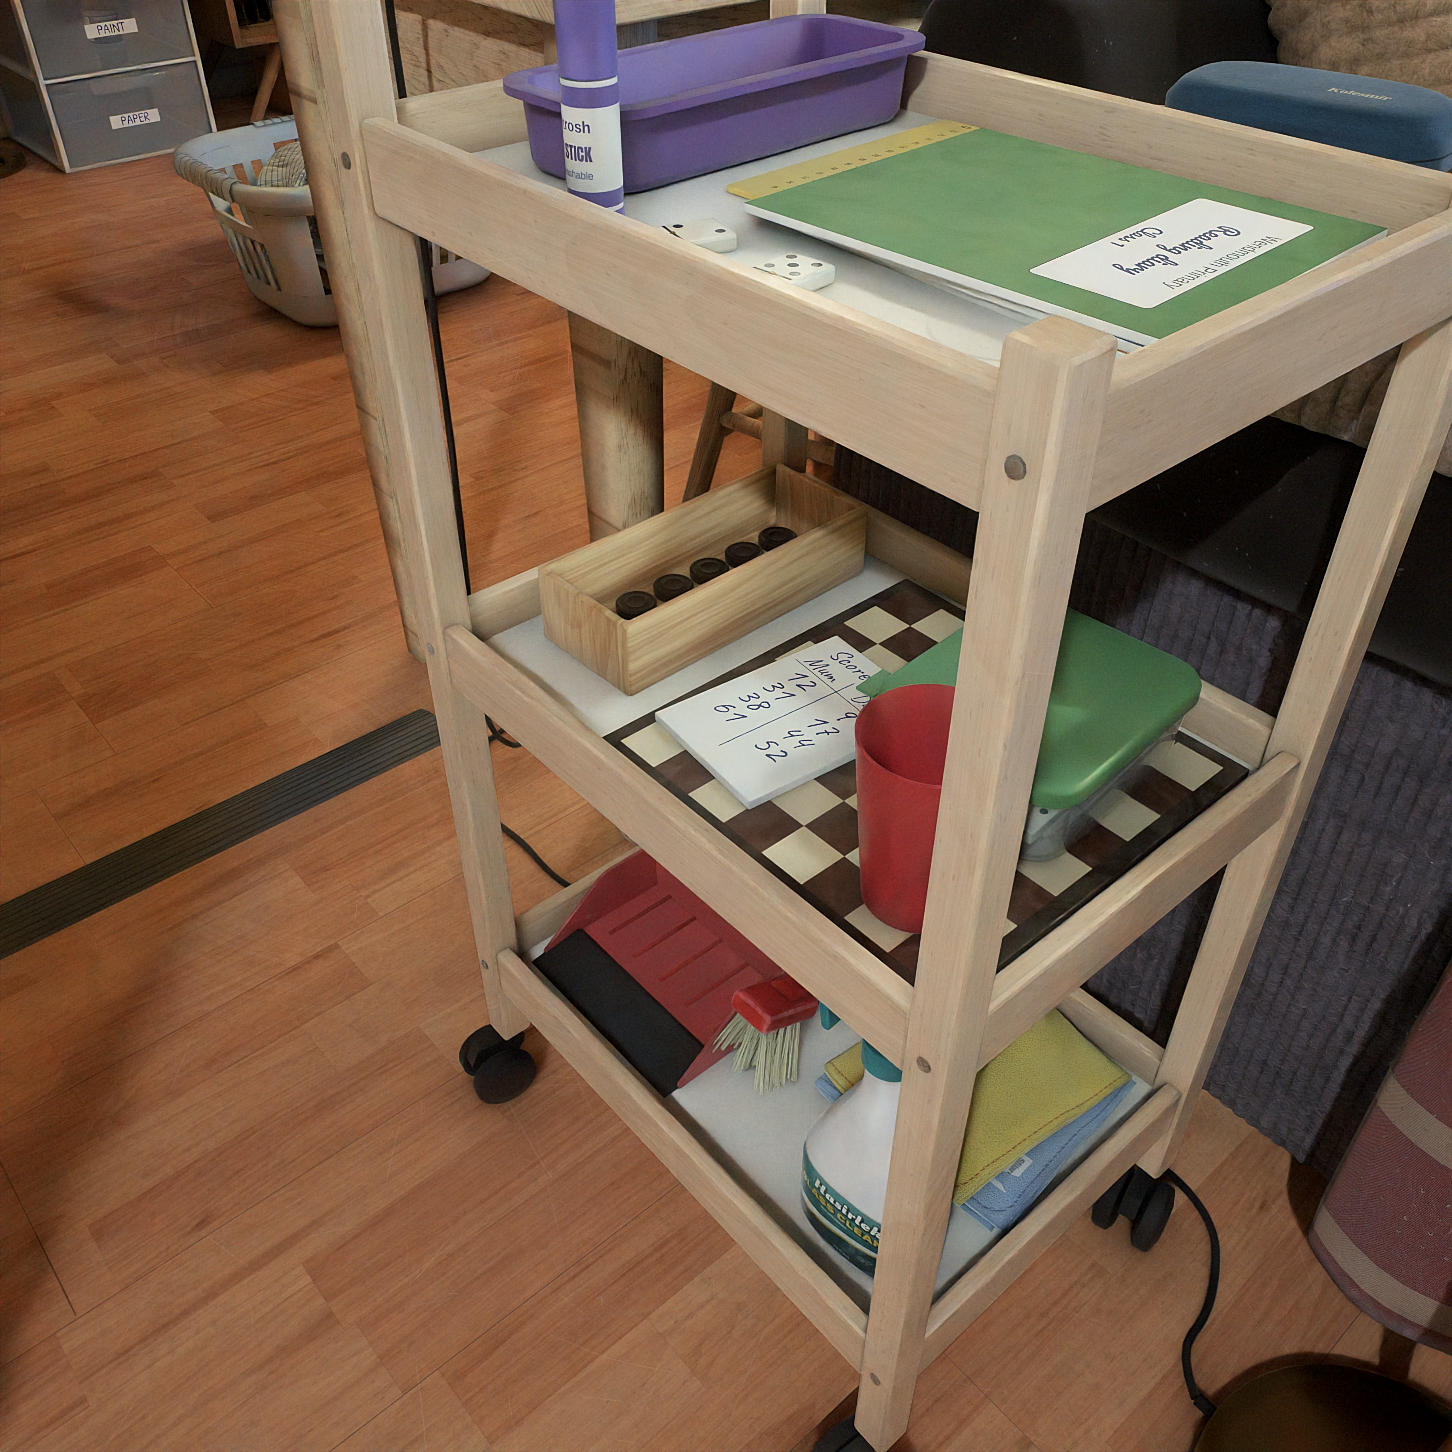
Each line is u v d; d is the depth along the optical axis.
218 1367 0.880
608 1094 0.887
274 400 2.030
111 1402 0.862
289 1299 0.916
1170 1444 0.841
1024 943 0.609
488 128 0.649
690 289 0.464
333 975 1.142
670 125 0.587
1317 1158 0.933
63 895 1.204
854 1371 0.877
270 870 1.241
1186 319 0.454
